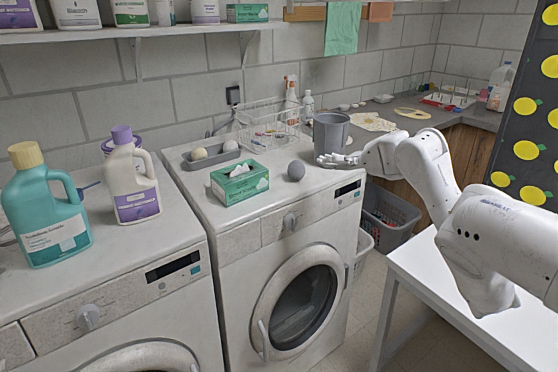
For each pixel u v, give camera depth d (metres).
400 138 0.704
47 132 1.220
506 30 2.112
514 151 1.312
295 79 1.701
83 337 0.755
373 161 0.769
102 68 1.251
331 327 1.501
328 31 1.548
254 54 1.622
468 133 1.957
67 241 0.755
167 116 1.472
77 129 1.276
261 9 1.353
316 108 2.015
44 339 0.696
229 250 0.929
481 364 1.555
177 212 0.939
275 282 1.073
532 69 1.193
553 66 1.138
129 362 0.810
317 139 1.145
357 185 1.202
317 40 1.828
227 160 1.242
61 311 0.697
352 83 2.129
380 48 2.172
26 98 1.147
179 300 0.889
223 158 1.225
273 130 1.489
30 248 0.712
